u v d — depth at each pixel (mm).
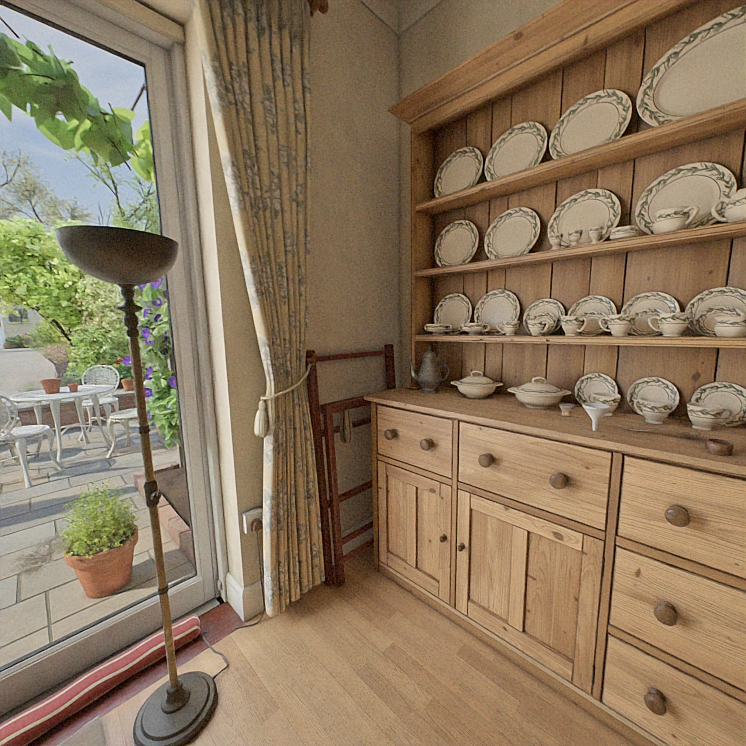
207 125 1269
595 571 1091
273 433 1419
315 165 1611
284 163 1352
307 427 1542
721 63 1056
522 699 1206
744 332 998
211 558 1653
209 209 1333
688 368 1203
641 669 1034
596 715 1142
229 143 1190
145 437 1033
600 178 1316
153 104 1335
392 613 1576
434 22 1759
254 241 1292
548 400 1345
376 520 1801
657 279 1234
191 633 1428
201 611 1599
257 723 1147
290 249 1404
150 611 1483
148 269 935
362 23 1731
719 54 1060
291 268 1416
